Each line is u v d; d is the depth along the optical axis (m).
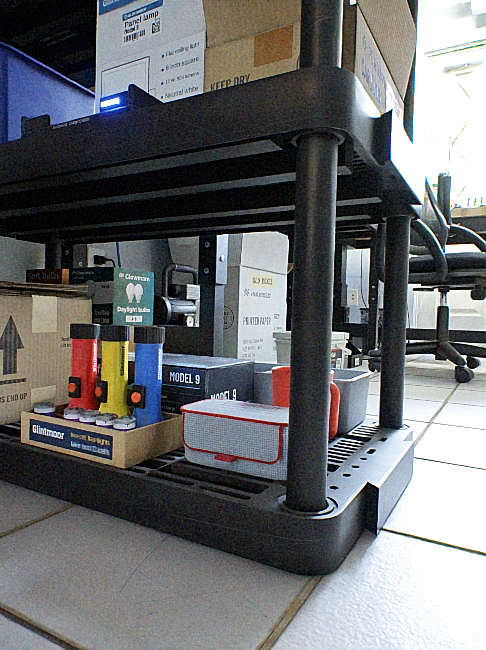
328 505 0.448
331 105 0.406
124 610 0.367
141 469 0.533
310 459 0.431
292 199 0.727
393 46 0.617
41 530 0.495
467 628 0.356
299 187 0.434
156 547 0.466
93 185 0.723
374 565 0.443
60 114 0.746
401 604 0.384
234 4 0.545
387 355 0.768
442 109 3.187
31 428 0.614
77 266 1.306
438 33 3.166
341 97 0.409
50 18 0.993
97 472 0.538
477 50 3.079
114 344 0.624
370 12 0.525
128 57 0.682
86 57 1.128
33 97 0.701
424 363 2.465
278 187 0.738
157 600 0.381
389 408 0.767
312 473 0.432
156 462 0.567
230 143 0.478
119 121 0.515
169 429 0.600
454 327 3.166
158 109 0.489
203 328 1.088
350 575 0.425
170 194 0.681
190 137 0.470
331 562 0.424
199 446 0.539
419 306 3.274
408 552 0.469
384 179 0.694
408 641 0.340
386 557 0.458
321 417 0.433
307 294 0.428
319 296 0.427
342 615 0.367
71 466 0.559
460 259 1.767
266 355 1.814
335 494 0.474
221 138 0.452
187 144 0.472
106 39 0.706
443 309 2.029
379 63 0.576
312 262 0.426
